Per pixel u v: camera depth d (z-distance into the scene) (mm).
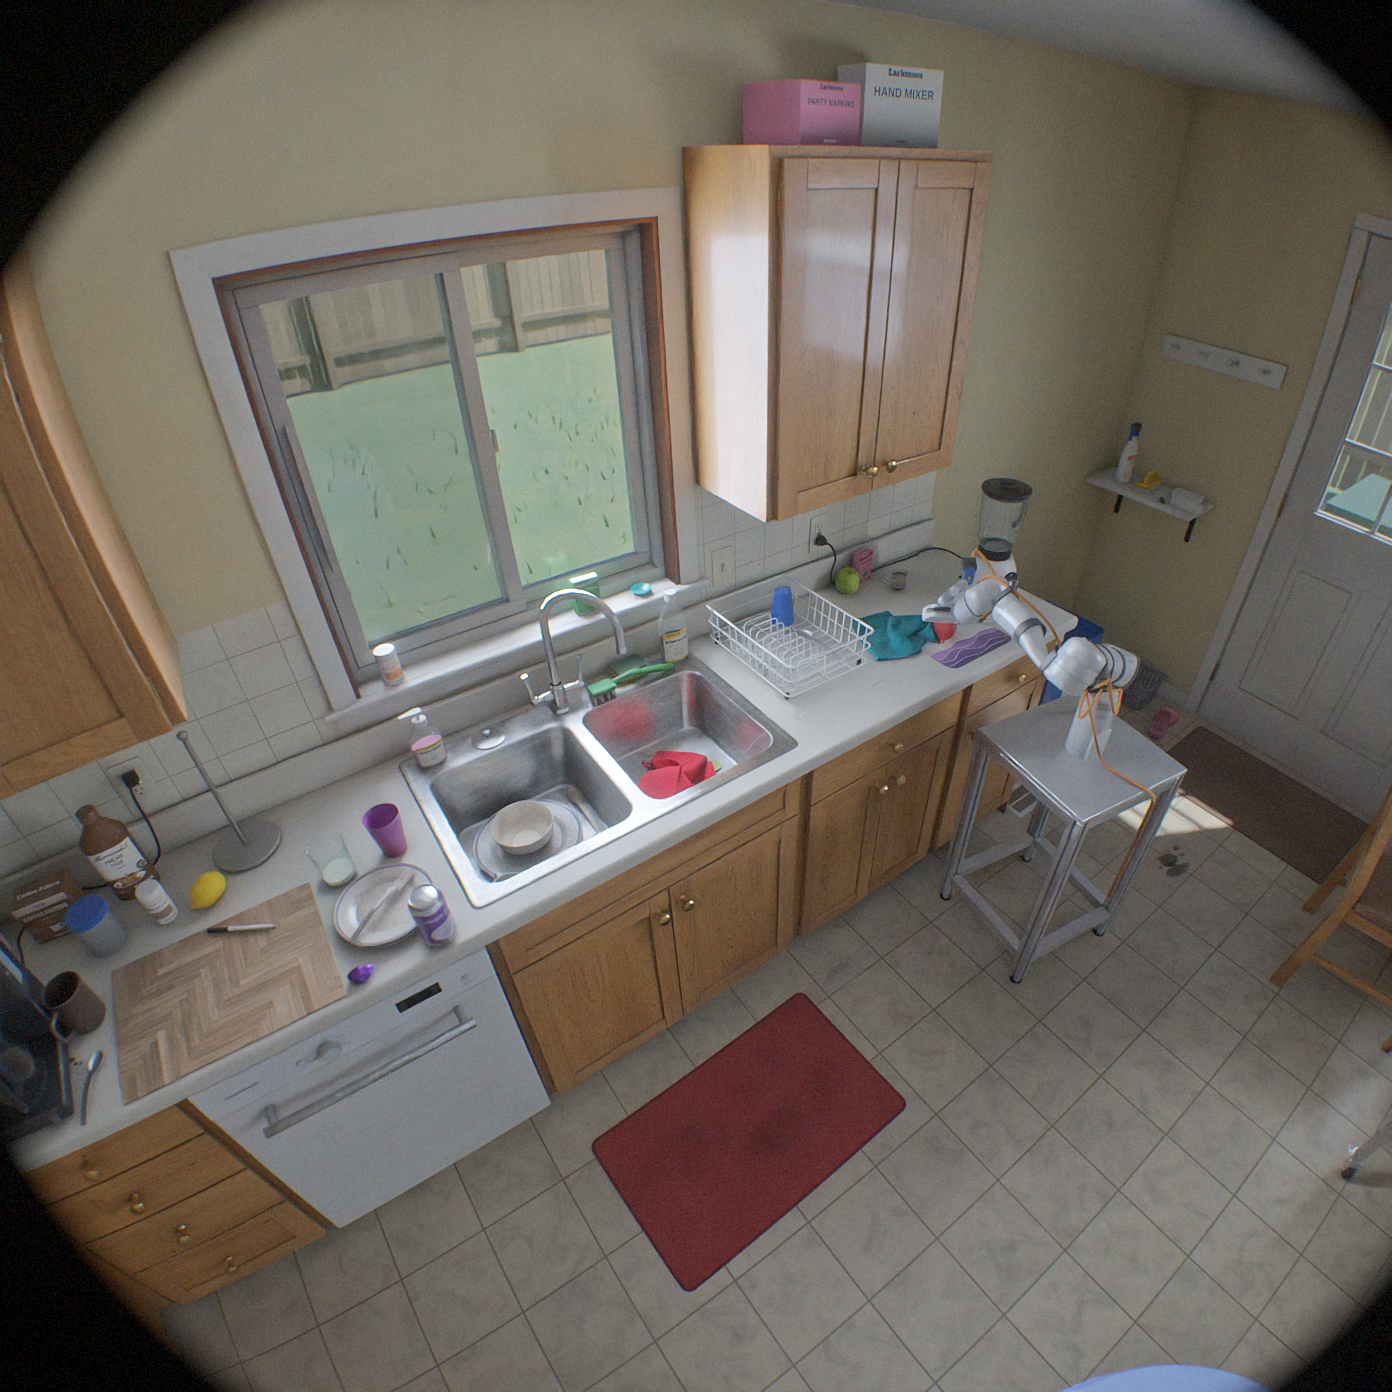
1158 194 2496
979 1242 1736
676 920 1846
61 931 1354
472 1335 1570
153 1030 1215
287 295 1271
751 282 1482
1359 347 2270
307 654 1571
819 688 2010
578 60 1286
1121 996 2263
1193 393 2819
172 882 1486
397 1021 1417
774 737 1848
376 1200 1680
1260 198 2321
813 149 1346
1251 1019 2174
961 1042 2164
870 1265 1705
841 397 1693
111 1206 1196
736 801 1688
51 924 1334
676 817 1642
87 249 988
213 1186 1342
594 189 1438
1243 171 2324
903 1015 2237
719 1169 1890
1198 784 2992
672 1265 1706
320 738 1684
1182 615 3226
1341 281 2218
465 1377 1496
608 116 1375
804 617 2295
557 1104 2026
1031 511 3020
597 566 2037
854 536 2446
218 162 1046
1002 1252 1715
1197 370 2770
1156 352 2874
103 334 1071
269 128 1065
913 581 2468
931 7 1496
